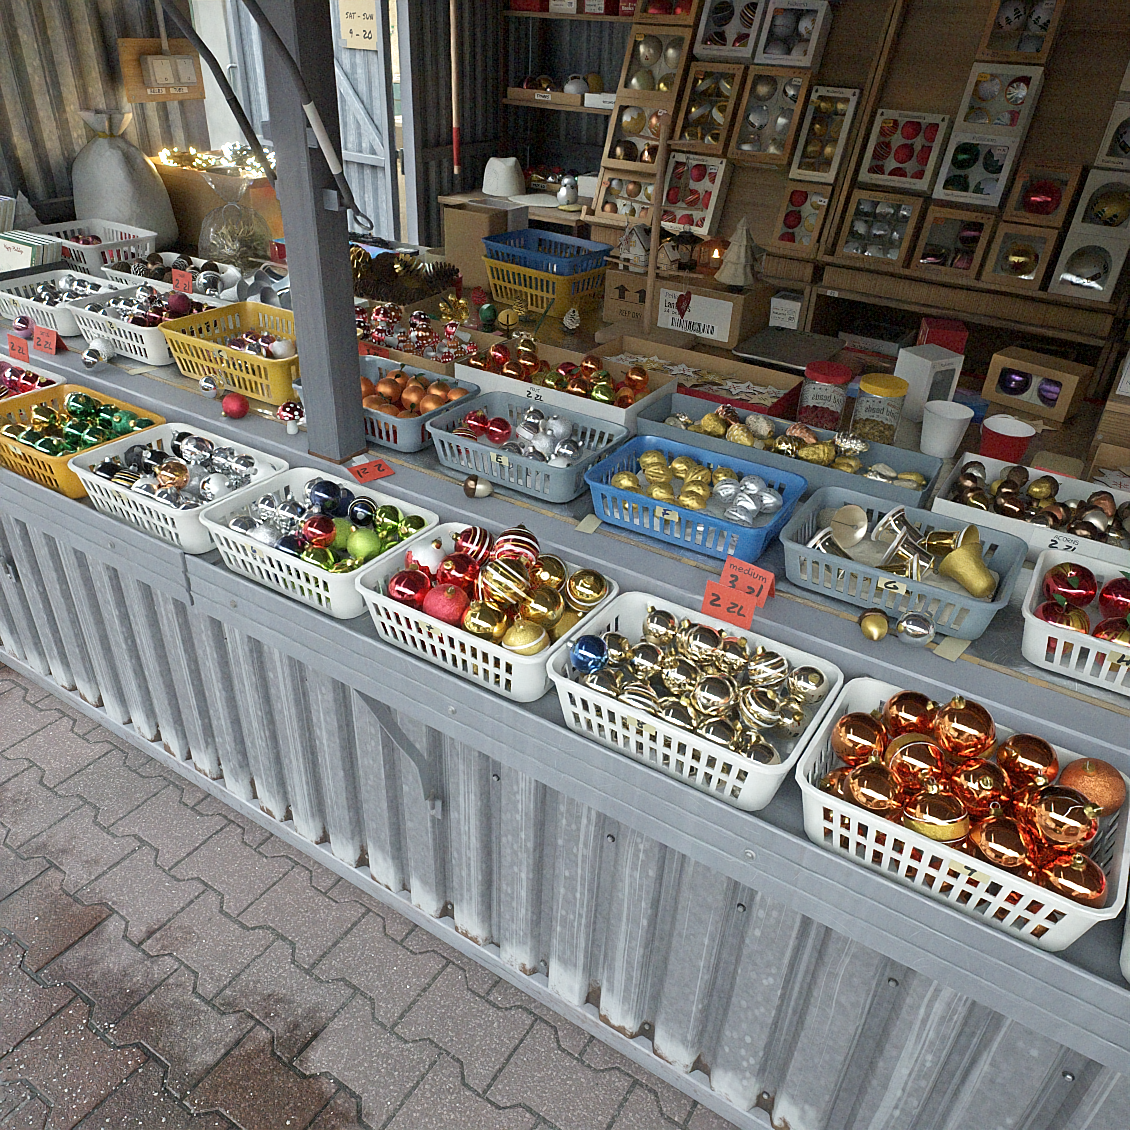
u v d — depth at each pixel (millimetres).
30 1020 1563
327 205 1116
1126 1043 661
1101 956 709
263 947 1702
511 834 1455
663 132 1606
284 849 1898
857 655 959
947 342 1624
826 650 977
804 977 1252
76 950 1680
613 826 1335
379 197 3536
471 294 2069
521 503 1214
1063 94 2560
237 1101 1464
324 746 1656
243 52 3677
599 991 1546
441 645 953
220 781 1985
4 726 2175
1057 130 2576
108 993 1612
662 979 1430
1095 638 892
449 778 1482
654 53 3040
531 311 1975
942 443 1384
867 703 881
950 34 2683
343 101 3443
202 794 2018
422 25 3257
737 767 789
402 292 1813
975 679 929
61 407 1431
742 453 1293
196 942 1705
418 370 1462
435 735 1471
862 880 730
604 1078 1520
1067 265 2537
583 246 2010
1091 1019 668
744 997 1320
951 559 1025
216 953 1687
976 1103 1155
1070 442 1473
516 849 1466
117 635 1931
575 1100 1487
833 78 2854
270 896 1798
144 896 1786
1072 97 2551
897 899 719
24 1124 1421
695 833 813
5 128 2226
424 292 1885
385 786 1603
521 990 1649
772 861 776
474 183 3767
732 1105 1443
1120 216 2450
